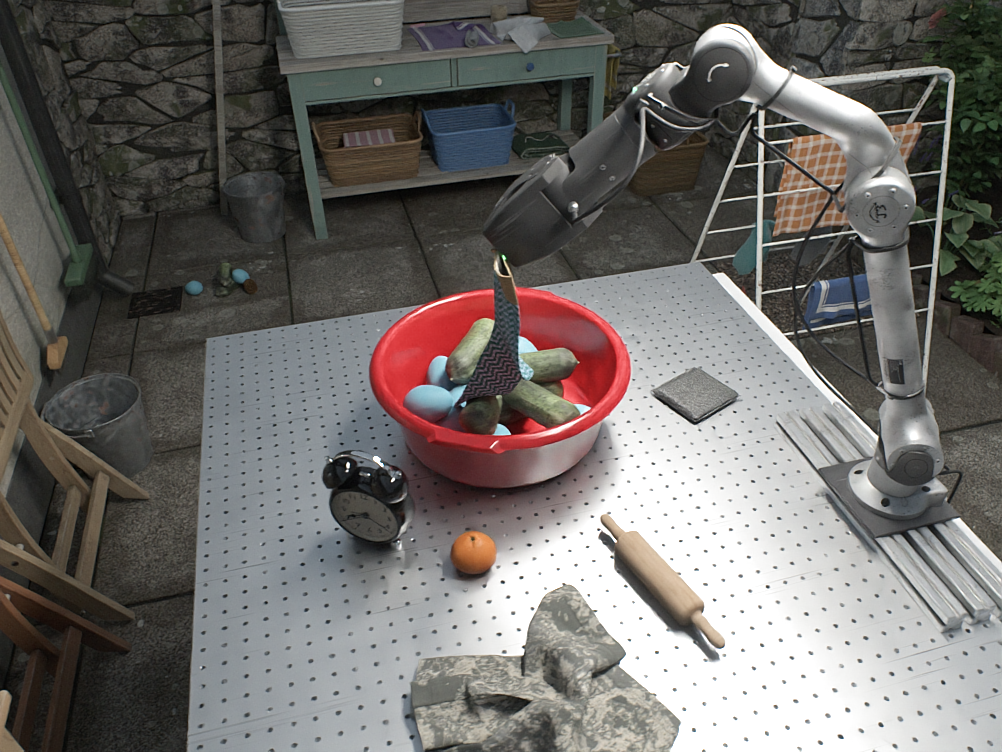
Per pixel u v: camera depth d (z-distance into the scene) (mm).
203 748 861
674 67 832
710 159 4341
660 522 1106
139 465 2474
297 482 1179
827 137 2173
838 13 3303
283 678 926
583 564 1051
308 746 862
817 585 1018
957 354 2902
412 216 3854
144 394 2794
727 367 1383
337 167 3539
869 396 2722
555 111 4195
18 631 1755
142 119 3681
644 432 1254
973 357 2892
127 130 3696
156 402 2758
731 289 1590
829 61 3390
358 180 3613
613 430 1259
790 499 1136
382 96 3357
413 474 1188
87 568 2010
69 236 2768
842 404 1304
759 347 1429
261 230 3617
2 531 1829
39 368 2505
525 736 838
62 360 2489
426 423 1067
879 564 1042
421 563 1056
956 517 1059
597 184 881
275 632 976
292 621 988
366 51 3272
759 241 2228
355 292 3310
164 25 3470
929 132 3606
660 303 1548
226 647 960
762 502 1132
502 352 1079
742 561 1050
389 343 1224
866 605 992
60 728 1680
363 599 1012
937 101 3258
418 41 3395
